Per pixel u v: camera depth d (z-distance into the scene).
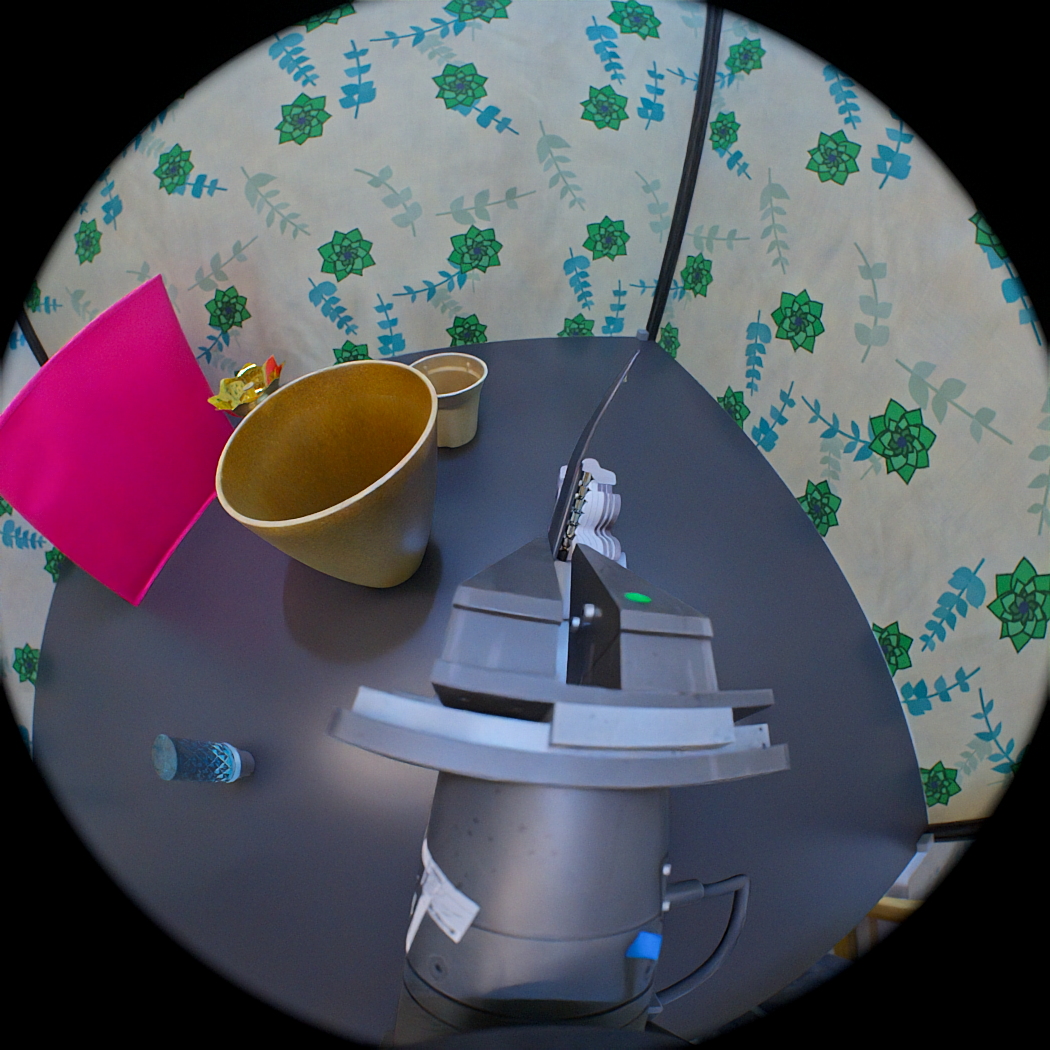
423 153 0.264
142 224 0.143
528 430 0.410
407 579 0.290
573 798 0.050
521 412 0.431
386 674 0.241
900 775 0.155
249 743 0.187
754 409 0.415
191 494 0.293
